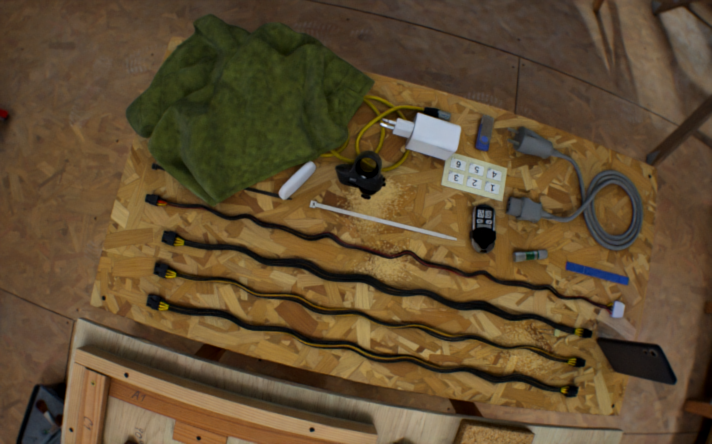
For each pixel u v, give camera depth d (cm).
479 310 62.2
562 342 61.6
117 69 148.8
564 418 134.1
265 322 61.6
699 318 139.0
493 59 151.1
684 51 155.9
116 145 144.9
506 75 150.4
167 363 58.6
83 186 142.8
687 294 140.3
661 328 138.5
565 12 155.4
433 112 65.2
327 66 64.0
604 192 64.9
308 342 61.2
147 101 62.0
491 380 60.3
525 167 65.2
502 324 61.9
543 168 65.2
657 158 140.4
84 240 140.4
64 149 144.6
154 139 59.9
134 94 147.5
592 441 57.4
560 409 60.1
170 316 61.5
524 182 64.8
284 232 63.3
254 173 62.9
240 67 60.3
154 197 62.5
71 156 144.2
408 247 63.3
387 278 62.7
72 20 151.9
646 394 134.9
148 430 56.1
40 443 117.9
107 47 150.1
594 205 64.6
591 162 65.5
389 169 64.2
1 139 144.9
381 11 152.9
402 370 61.0
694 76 154.2
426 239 63.5
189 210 63.6
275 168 63.4
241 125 60.4
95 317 137.0
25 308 136.6
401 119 61.0
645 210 64.6
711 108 111.6
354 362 61.1
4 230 140.2
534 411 134.6
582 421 133.8
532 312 62.2
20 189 142.4
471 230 63.2
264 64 60.1
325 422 54.3
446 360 61.2
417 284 62.6
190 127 58.2
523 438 54.9
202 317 61.6
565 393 60.2
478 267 63.0
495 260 63.2
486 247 62.2
